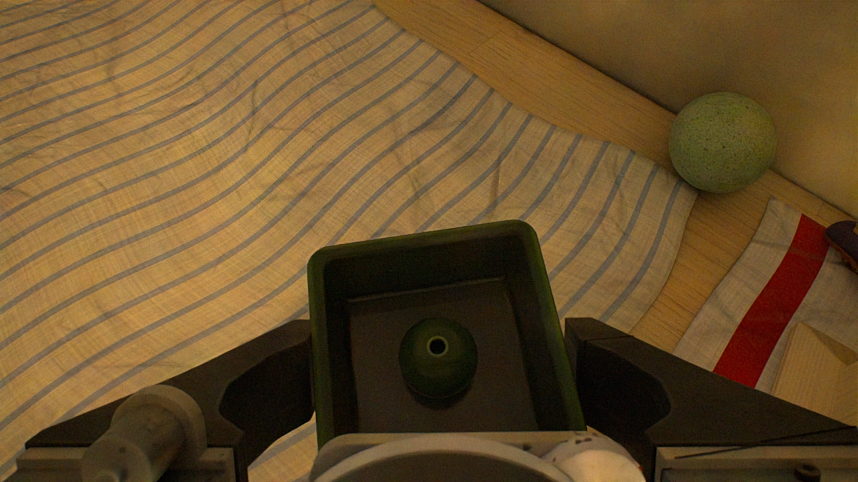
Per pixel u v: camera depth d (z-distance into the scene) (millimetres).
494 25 446
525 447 86
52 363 267
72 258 298
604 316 309
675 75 396
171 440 99
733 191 344
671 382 133
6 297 283
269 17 424
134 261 301
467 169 359
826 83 337
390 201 339
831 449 105
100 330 278
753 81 364
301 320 184
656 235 343
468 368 175
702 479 100
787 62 344
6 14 398
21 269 292
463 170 358
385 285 203
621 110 405
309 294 177
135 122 354
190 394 130
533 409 188
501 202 347
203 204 325
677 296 322
